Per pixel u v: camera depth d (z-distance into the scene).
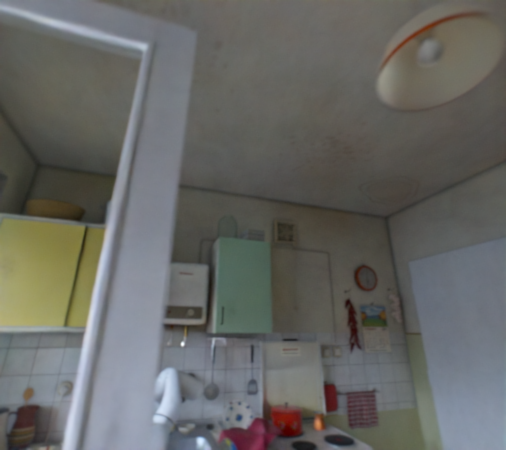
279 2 1.041
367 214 2.976
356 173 2.197
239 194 2.565
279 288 2.386
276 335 2.244
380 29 1.132
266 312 1.968
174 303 1.854
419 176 2.227
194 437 1.713
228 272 1.978
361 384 2.329
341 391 2.256
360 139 1.801
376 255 2.831
